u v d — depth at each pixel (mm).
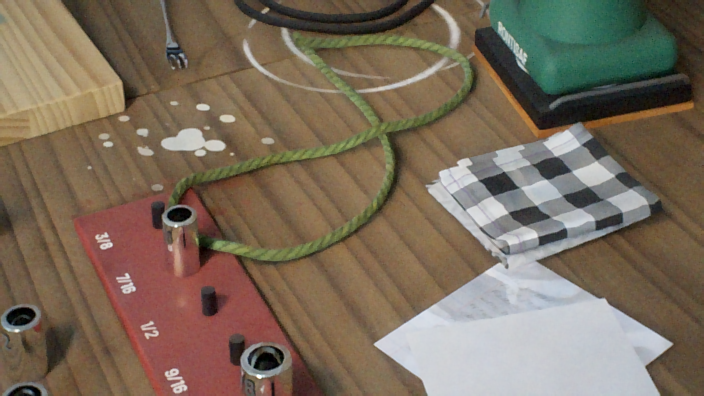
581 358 707
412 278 767
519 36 902
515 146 871
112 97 904
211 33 997
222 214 819
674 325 731
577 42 882
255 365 667
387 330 733
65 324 742
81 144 884
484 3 1024
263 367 669
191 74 951
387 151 855
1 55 934
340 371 708
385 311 745
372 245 792
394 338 724
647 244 787
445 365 705
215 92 931
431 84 933
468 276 768
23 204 832
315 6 1026
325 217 815
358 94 909
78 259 788
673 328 729
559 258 779
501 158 839
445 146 872
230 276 758
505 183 818
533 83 901
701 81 929
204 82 942
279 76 946
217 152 873
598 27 879
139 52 977
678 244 787
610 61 878
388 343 720
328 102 918
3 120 875
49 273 778
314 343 726
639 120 892
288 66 957
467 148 870
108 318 746
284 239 799
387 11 1009
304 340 728
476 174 826
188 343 714
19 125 882
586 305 740
